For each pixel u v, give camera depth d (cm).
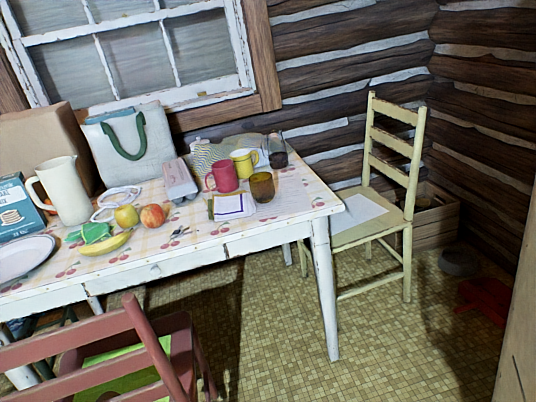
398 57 183.8
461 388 129.2
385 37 180.0
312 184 123.5
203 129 180.4
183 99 173.4
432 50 185.9
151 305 197.1
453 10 166.0
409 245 151.4
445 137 191.4
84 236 116.8
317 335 160.2
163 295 202.5
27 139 134.9
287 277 197.0
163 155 151.9
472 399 125.3
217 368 154.7
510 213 161.9
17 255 116.4
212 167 129.3
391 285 178.2
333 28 170.5
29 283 102.0
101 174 148.5
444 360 139.5
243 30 164.1
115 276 110.2
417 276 180.3
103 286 110.9
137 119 141.6
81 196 127.3
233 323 175.2
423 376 135.5
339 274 191.7
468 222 192.7
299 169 136.0
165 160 152.8
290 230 116.7
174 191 125.3
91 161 155.3
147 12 155.1
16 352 63.7
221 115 173.3
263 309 179.6
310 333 161.9
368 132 164.4
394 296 171.8
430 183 205.5
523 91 141.6
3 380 170.1
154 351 72.9
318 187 120.9
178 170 138.2
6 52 149.0
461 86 174.7
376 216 153.0
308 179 127.4
